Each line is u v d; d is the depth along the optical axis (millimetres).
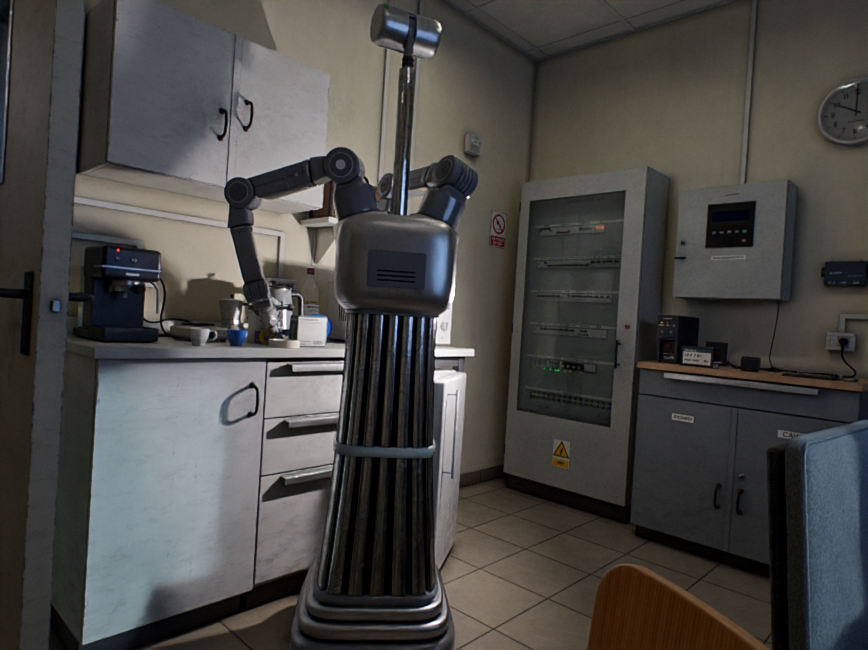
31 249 1165
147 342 1812
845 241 2691
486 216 3618
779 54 2907
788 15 2886
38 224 1139
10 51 1329
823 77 2774
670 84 3281
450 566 2422
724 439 2605
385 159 2997
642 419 2867
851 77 2698
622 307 3099
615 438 3099
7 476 1225
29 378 1143
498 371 3790
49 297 1132
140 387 1635
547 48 3723
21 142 1245
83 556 1576
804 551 797
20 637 1126
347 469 1658
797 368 2804
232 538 1863
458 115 3383
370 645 1568
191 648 1735
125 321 1862
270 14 2488
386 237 1633
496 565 2461
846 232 2689
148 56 1861
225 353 1777
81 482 1611
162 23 1887
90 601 1570
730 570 2562
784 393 2450
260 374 1905
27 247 1185
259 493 1928
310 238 2692
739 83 3031
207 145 2015
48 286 1130
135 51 1833
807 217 2799
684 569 2542
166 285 2232
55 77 1120
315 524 2096
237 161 2098
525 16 3348
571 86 3722
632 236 3075
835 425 2323
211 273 2358
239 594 1957
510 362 3589
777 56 2913
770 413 2483
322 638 1565
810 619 793
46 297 1128
